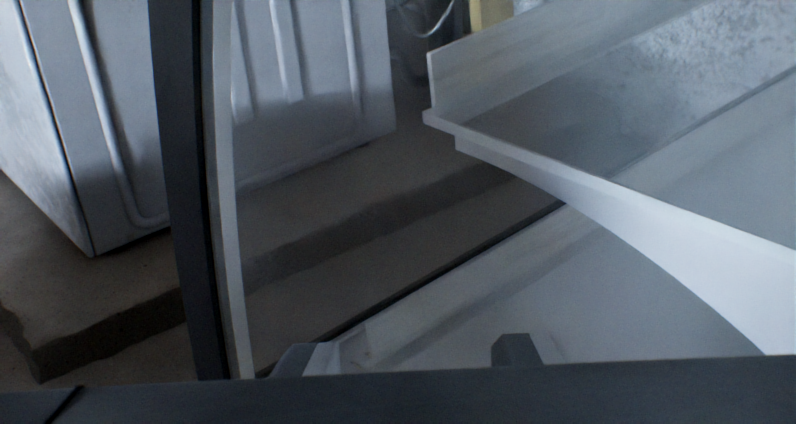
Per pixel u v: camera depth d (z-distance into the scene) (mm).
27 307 1740
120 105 1722
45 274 1821
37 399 95
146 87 1739
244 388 94
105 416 90
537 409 86
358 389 92
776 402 85
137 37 1695
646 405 86
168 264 1819
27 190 1982
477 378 94
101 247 1804
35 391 97
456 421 84
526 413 85
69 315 1711
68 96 1661
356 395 91
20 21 1570
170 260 1829
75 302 1742
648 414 84
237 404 91
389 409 88
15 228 1963
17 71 1685
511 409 86
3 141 1981
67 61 1637
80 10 1613
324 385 94
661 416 83
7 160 2020
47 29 1599
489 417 85
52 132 1669
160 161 1811
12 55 1670
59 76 1639
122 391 95
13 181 2053
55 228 1953
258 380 96
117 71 1696
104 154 1739
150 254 1851
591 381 91
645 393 88
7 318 1770
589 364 96
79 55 1646
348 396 91
